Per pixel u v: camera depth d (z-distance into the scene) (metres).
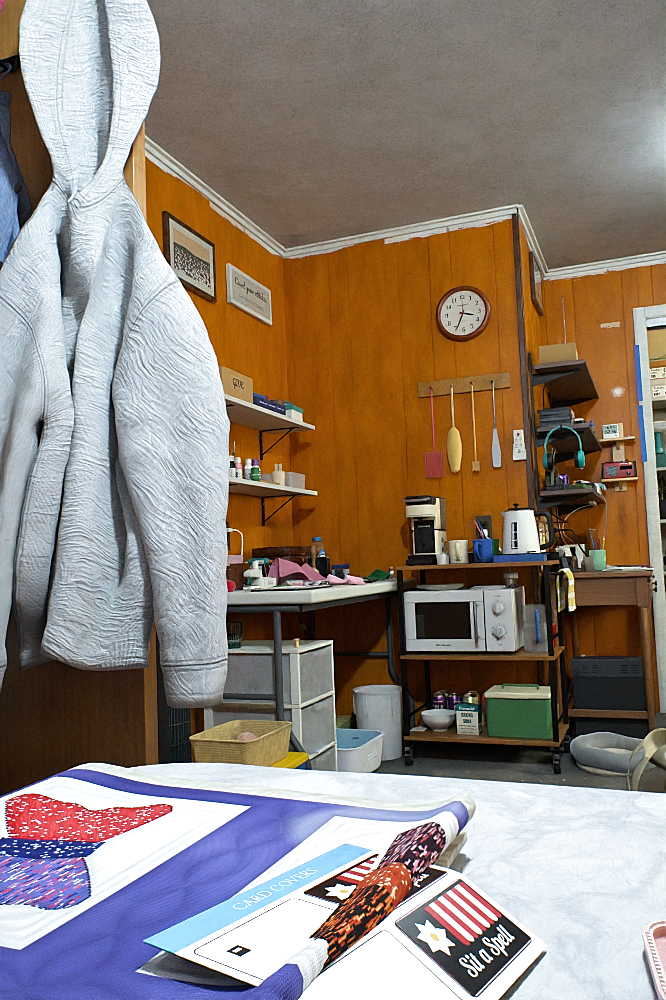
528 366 3.689
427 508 3.385
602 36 2.472
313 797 0.705
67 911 0.496
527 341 3.712
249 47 2.458
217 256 3.431
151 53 1.300
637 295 4.325
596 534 4.252
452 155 3.167
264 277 3.849
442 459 3.710
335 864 0.541
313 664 3.835
